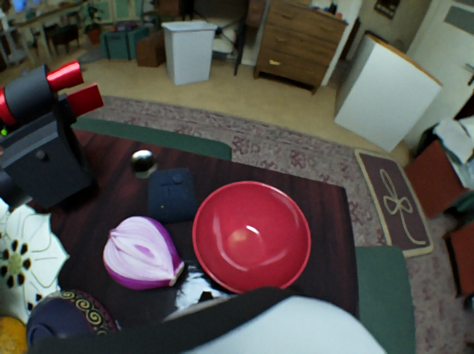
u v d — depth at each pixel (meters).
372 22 2.642
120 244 0.157
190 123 1.228
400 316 0.304
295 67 1.578
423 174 1.131
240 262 0.196
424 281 0.742
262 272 0.182
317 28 1.256
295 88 1.827
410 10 2.091
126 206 0.222
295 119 1.457
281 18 1.256
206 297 0.072
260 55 1.551
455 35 0.786
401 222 0.984
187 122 1.230
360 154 1.321
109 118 1.162
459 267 0.697
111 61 1.767
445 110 1.099
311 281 0.199
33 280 0.135
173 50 1.250
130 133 0.538
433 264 0.813
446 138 0.934
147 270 0.143
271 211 0.216
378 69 1.067
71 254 0.170
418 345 0.502
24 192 0.131
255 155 1.135
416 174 1.191
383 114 1.268
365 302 0.330
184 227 0.220
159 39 1.598
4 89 0.083
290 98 1.665
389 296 0.338
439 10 0.852
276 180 0.284
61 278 0.150
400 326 0.287
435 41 1.046
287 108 1.541
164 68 1.720
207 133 1.191
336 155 1.265
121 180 0.243
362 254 0.410
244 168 0.289
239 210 0.220
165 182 0.198
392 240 0.895
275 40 1.417
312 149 1.257
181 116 1.261
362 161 1.267
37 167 0.124
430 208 1.034
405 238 0.912
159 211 0.197
